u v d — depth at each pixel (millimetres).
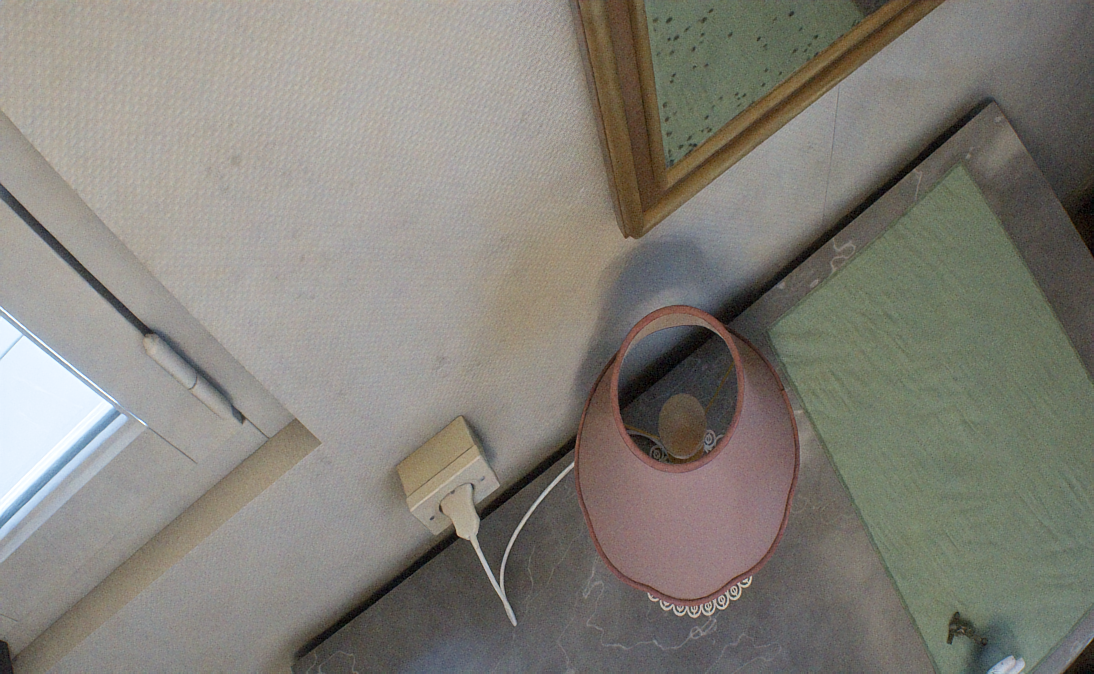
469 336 795
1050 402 928
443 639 1005
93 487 679
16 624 749
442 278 715
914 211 1031
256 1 448
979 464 929
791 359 1013
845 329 1009
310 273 622
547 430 1020
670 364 1086
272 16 461
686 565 743
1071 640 848
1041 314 959
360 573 1010
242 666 1012
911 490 940
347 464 829
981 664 867
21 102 397
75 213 503
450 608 1013
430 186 632
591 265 827
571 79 635
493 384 878
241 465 791
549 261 784
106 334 579
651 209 769
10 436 890
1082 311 948
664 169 727
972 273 993
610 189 745
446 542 1082
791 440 784
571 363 939
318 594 988
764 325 1032
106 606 780
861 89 880
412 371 783
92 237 524
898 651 894
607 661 960
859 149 974
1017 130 1250
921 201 1032
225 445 758
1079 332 942
